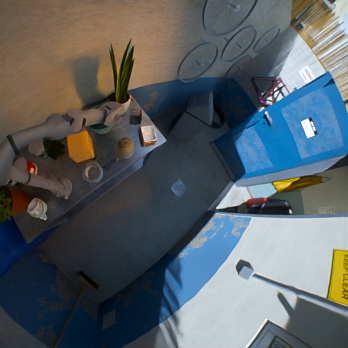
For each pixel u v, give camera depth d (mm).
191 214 1711
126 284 1133
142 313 630
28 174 217
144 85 852
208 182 1947
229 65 1192
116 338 374
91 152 543
